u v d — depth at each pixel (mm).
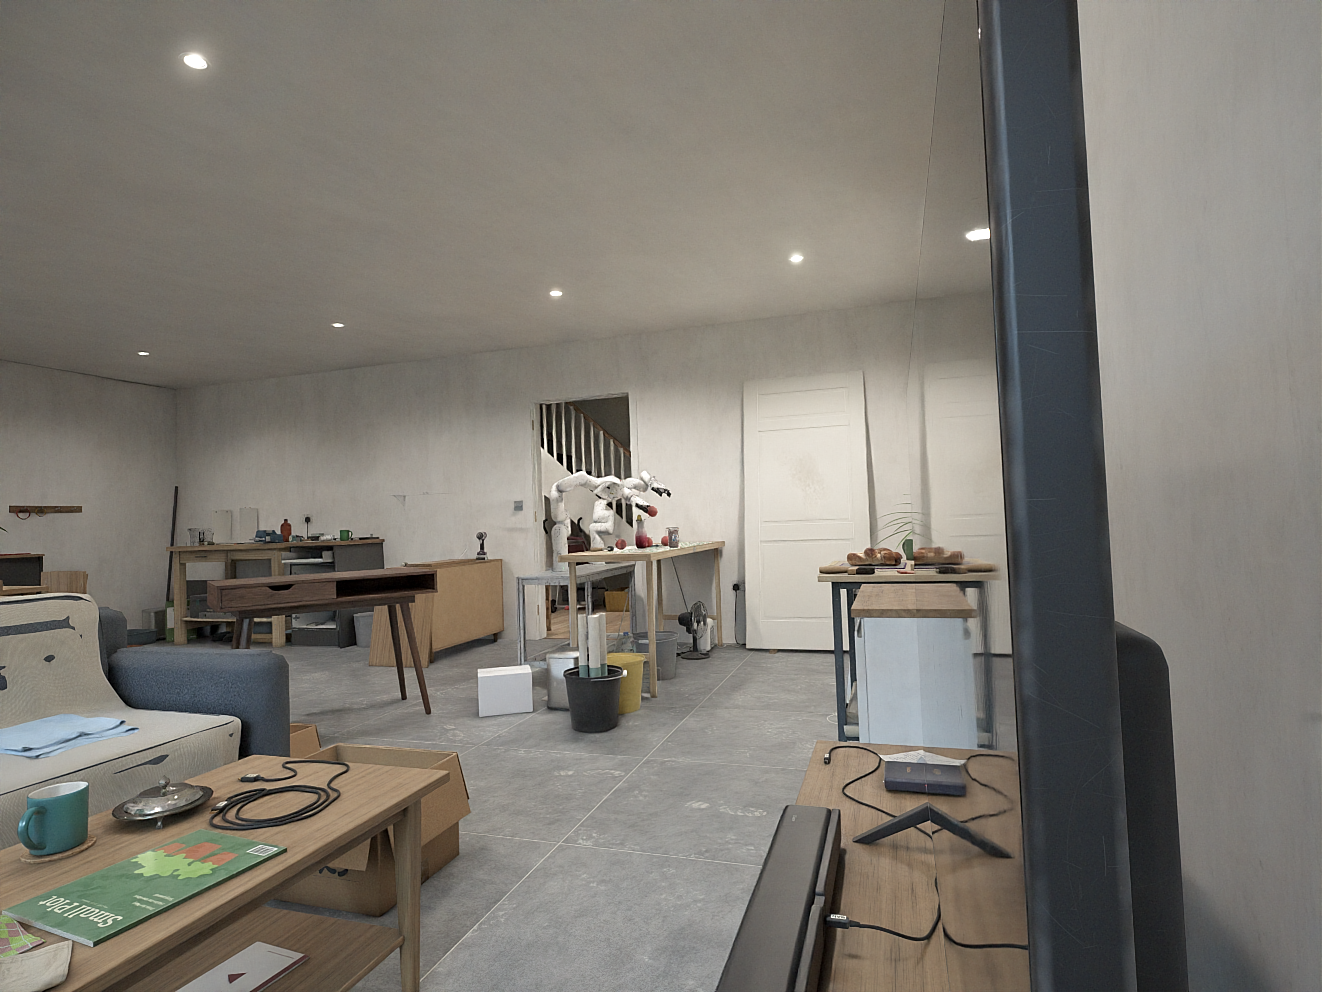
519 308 5092
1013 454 178
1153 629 918
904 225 3863
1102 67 1012
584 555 4008
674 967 1565
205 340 5628
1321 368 535
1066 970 171
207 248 3833
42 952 918
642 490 5133
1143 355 906
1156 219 841
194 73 2383
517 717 3651
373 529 6651
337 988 1315
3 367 6019
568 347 6083
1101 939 169
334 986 1321
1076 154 175
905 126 2870
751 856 2065
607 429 8602
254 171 3039
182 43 2236
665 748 3070
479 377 6344
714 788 2595
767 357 5555
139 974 963
